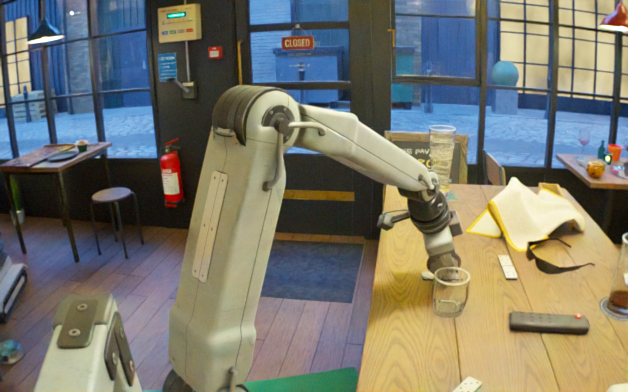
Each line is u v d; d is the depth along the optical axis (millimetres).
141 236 3424
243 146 464
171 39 3117
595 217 3086
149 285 2858
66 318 210
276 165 480
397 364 672
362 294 2733
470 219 1193
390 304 834
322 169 3369
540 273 901
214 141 499
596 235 1053
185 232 3656
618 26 2111
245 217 467
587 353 638
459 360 670
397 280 916
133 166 3626
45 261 3144
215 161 495
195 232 507
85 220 3909
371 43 2974
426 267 960
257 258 490
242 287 485
